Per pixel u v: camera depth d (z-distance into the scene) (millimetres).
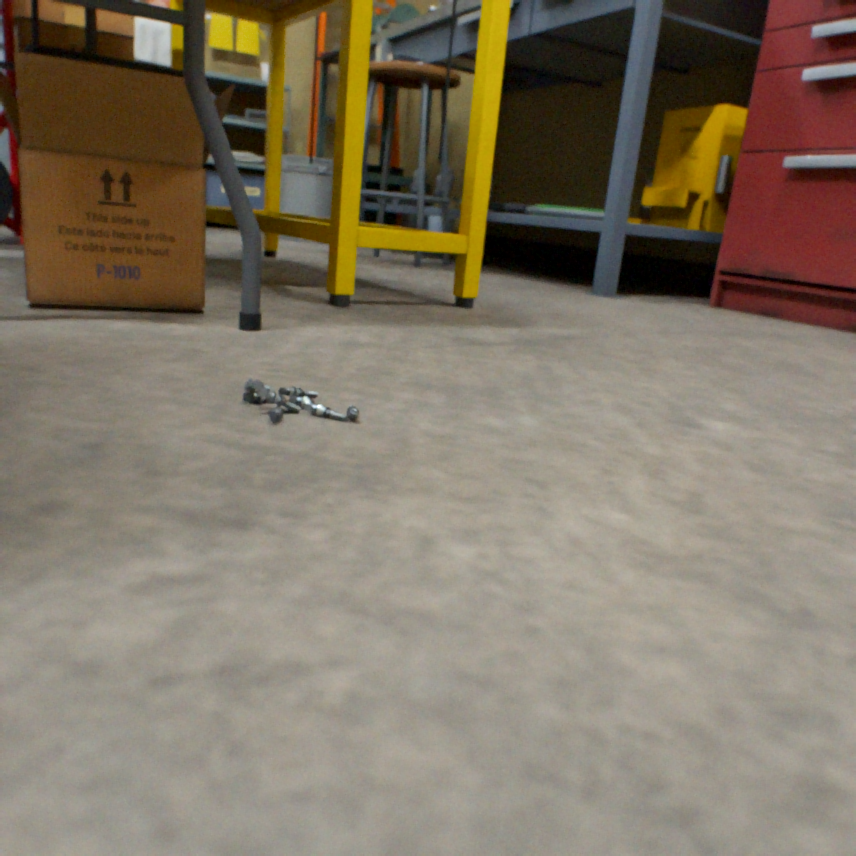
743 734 265
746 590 376
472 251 1416
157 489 431
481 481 496
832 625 349
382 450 540
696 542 430
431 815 216
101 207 976
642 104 1869
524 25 2216
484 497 468
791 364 1138
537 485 499
